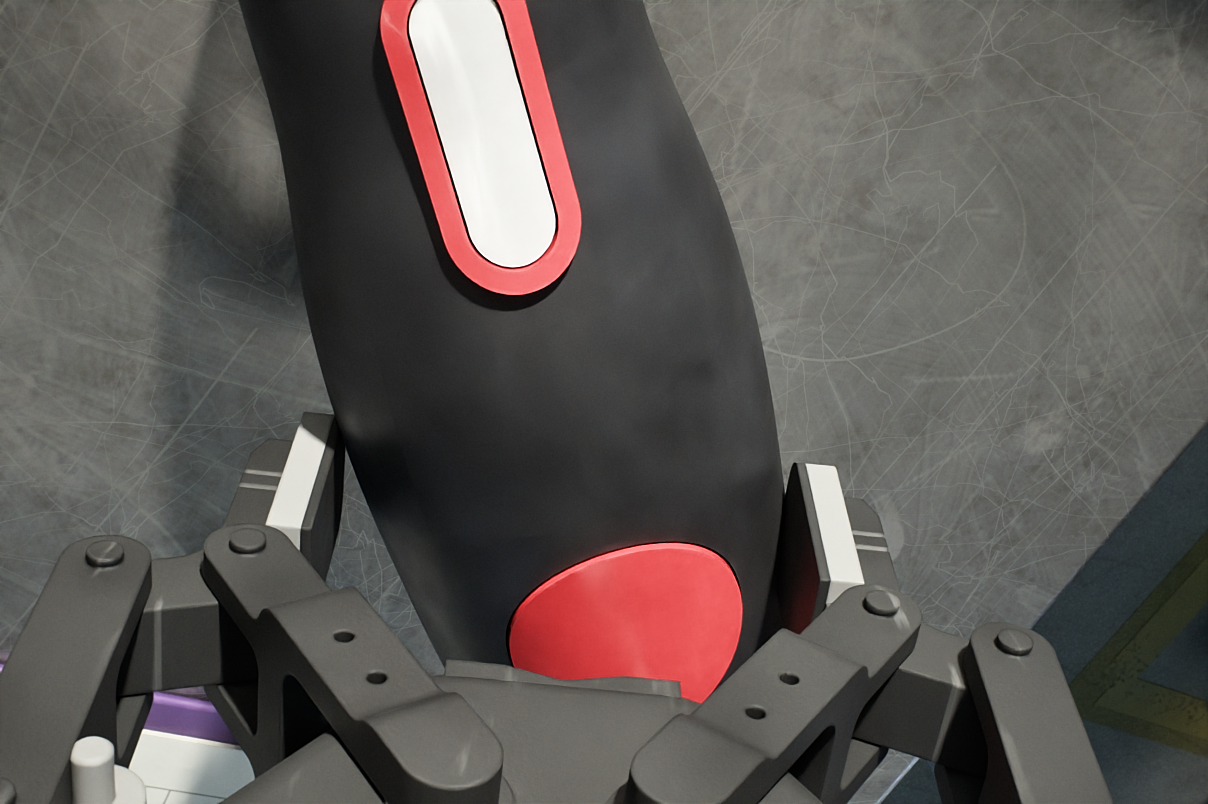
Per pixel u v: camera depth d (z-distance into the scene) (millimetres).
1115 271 324
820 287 311
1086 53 293
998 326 326
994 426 341
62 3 250
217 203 274
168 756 340
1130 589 1747
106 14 252
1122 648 1800
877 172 298
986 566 365
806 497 259
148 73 259
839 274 310
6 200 266
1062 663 1795
